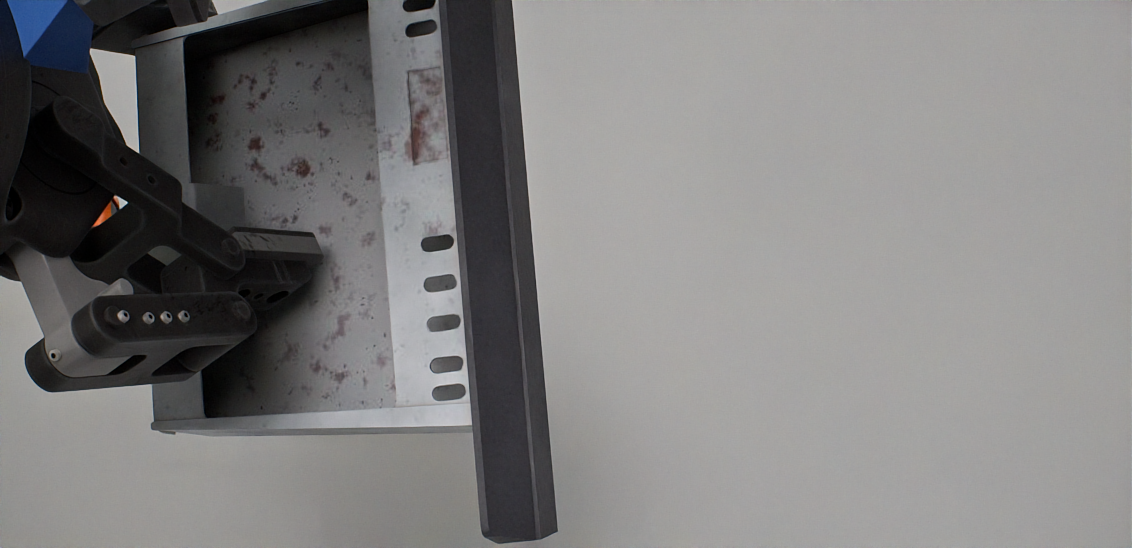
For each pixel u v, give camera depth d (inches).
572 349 30.10
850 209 30.63
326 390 22.05
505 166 21.17
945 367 29.70
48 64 17.92
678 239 30.60
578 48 31.78
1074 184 30.59
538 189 31.00
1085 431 29.26
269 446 29.81
